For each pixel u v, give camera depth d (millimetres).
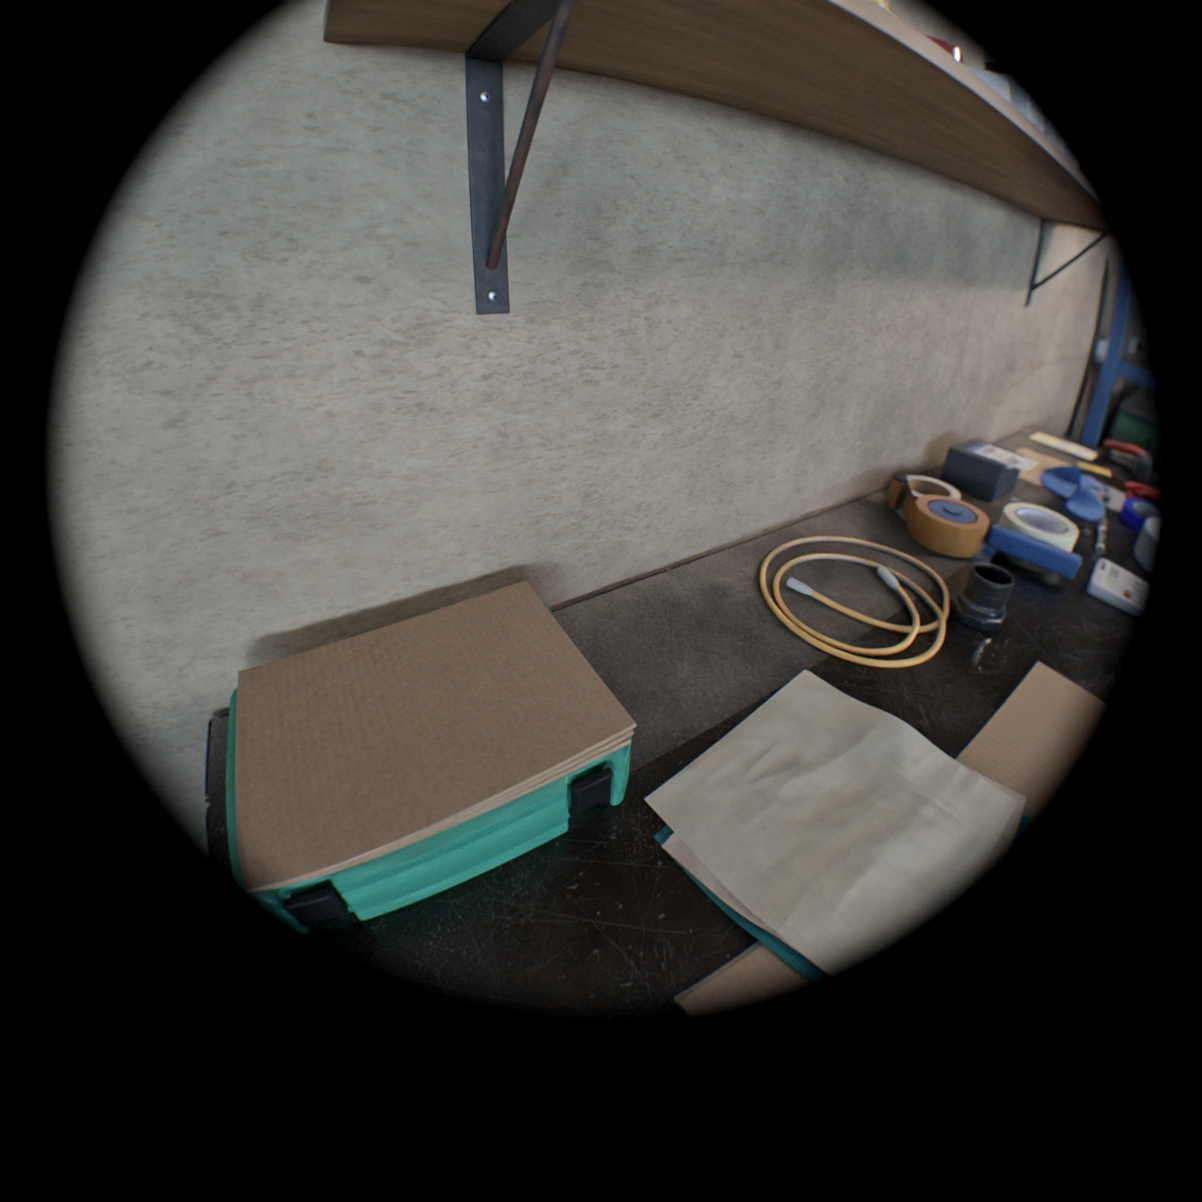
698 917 287
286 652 435
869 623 554
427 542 472
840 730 420
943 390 911
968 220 761
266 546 394
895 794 355
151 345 303
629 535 609
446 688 374
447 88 341
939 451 998
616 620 560
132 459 319
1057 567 611
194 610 378
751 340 595
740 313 570
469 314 415
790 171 532
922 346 812
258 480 374
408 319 391
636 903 296
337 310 362
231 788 289
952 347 873
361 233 351
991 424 1118
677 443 594
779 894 293
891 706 446
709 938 274
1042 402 1304
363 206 344
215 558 375
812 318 638
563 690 377
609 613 571
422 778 303
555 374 477
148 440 322
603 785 338
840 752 399
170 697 388
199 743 416
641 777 386
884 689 466
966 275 815
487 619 449
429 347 408
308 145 311
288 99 293
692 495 642
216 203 295
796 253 581
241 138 287
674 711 447
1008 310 962
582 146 409
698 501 652
